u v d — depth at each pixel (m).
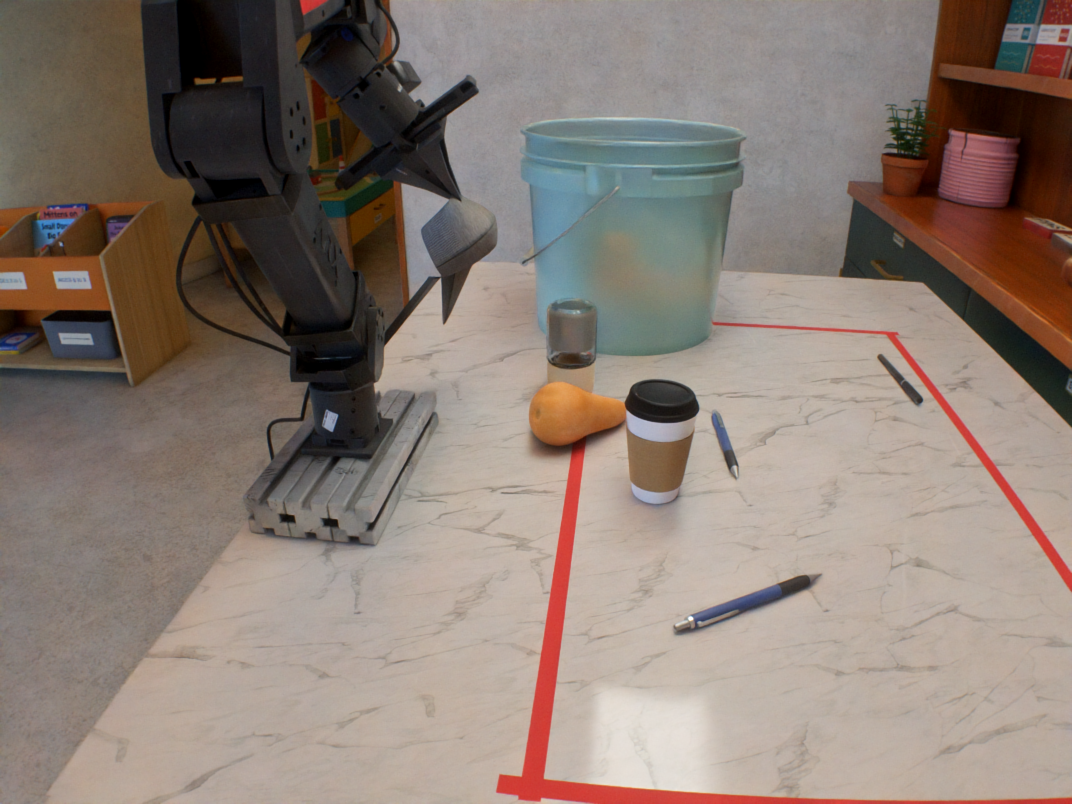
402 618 0.549
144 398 2.734
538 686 0.490
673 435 0.636
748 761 0.431
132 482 2.203
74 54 3.158
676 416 0.627
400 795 0.413
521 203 2.149
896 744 0.435
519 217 2.169
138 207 2.935
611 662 0.509
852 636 0.524
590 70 1.956
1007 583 0.567
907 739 0.438
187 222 3.980
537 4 1.891
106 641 1.593
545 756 0.439
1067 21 1.370
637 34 1.898
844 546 0.620
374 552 0.620
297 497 0.622
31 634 1.595
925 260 1.448
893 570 0.589
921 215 1.553
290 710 0.468
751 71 1.904
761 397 0.879
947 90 1.766
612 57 1.933
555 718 0.466
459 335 1.061
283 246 0.515
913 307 1.175
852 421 0.823
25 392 2.792
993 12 1.659
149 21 0.389
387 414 0.758
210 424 2.544
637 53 1.921
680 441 0.641
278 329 0.614
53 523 1.999
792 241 2.102
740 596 0.568
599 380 0.923
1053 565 0.583
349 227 3.758
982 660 0.494
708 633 0.532
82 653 1.554
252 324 3.434
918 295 1.232
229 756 0.432
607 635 0.533
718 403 0.865
